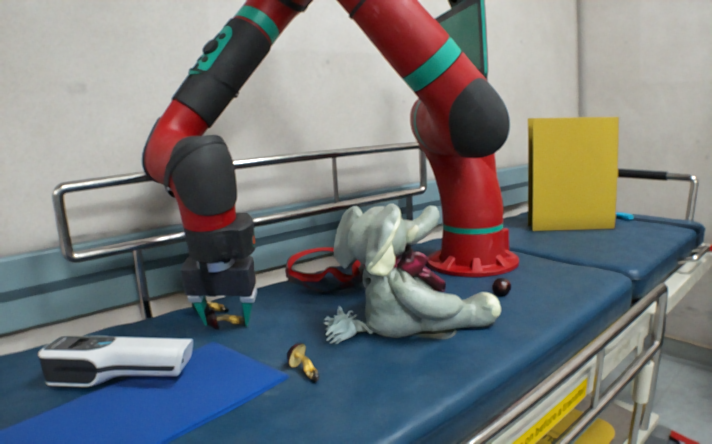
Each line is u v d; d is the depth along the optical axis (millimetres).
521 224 1384
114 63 883
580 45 2049
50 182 838
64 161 849
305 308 842
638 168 1940
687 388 1686
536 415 600
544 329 687
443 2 1450
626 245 1086
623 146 1979
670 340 1924
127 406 531
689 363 1857
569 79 2026
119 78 894
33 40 783
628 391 1725
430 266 1025
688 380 1738
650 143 1878
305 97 1179
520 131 1804
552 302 785
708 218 1733
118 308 950
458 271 960
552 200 1265
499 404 586
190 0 960
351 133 1285
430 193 1479
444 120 755
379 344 685
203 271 696
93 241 887
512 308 776
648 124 1870
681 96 1739
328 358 651
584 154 1226
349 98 1265
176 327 775
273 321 790
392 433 481
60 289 851
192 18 970
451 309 662
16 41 765
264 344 703
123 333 754
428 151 946
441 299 661
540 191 1265
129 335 745
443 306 657
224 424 501
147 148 707
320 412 521
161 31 933
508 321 727
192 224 654
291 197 1192
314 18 1163
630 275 916
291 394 561
